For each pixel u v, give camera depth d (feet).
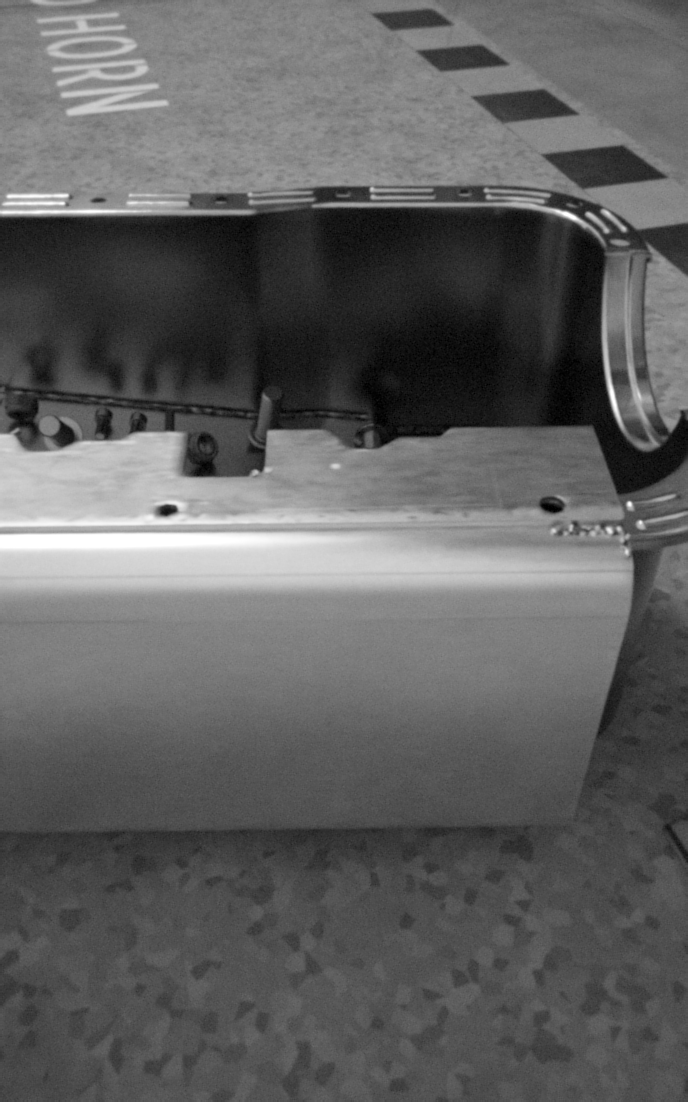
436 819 1.303
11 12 4.986
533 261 1.752
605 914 1.391
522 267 1.768
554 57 4.413
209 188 3.314
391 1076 1.232
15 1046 1.259
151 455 1.146
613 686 1.376
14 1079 1.229
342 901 1.406
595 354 1.626
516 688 1.130
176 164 3.473
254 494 1.092
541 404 1.903
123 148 3.588
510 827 1.495
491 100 3.974
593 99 3.988
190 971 1.331
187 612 1.042
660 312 2.680
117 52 4.463
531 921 1.383
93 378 1.886
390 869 1.443
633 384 1.559
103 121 3.799
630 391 1.555
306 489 1.099
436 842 1.476
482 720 1.167
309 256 1.756
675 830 1.461
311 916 1.389
